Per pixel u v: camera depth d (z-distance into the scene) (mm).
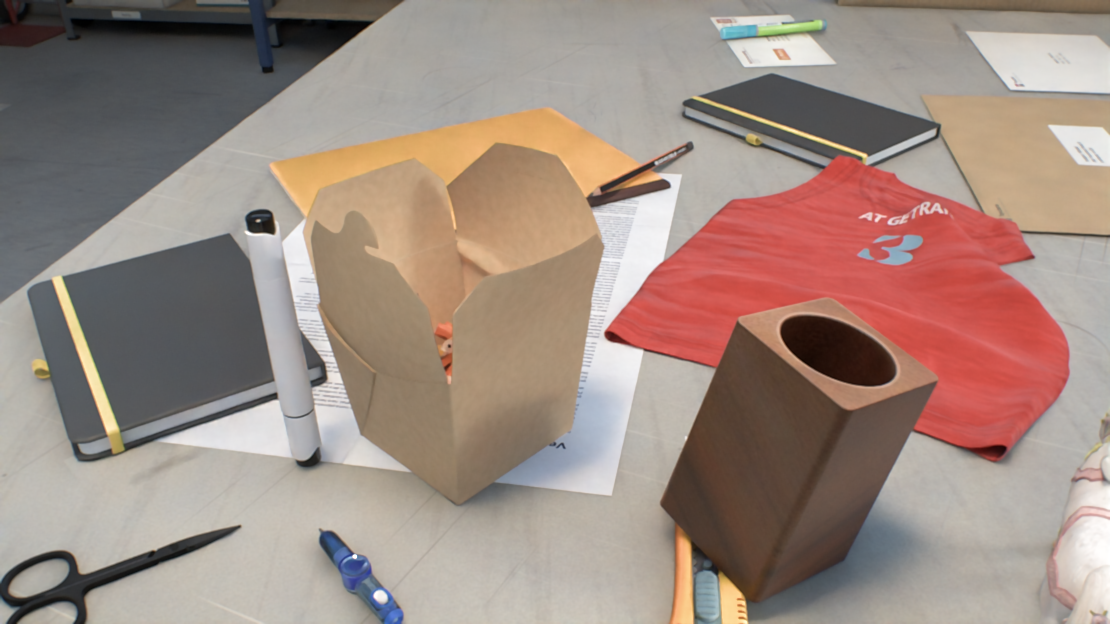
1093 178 826
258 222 443
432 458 487
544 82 1075
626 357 608
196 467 523
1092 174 833
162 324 620
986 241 731
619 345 619
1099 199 790
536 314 461
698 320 640
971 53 1151
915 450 528
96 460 529
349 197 509
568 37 1228
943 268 674
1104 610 329
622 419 554
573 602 440
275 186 842
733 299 653
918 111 982
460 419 459
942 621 427
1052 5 1305
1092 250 722
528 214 521
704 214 783
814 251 721
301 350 487
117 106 3356
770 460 400
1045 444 530
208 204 812
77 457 527
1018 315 620
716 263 707
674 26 1266
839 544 442
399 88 1064
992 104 988
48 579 455
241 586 450
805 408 382
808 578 450
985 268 660
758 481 407
